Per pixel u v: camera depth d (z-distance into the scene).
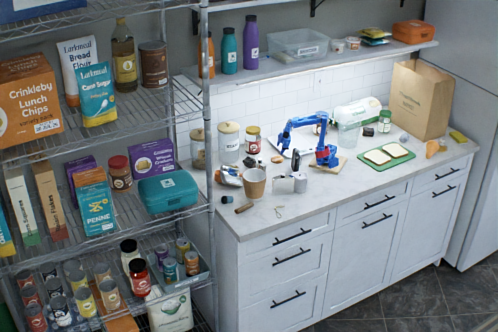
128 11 1.928
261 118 2.519
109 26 1.919
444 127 2.602
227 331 2.433
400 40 2.536
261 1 1.932
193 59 2.184
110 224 1.834
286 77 2.473
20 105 1.518
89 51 1.753
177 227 2.530
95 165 1.917
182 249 2.219
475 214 2.745
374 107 2.678
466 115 2.631
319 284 2.420
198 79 2.058
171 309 2.337
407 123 2.639
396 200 2.410
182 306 2.357
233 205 2.108
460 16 2.469
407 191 2.423
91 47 1.758
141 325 2.487
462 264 2.928
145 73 1.897
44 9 1.404
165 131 2.290
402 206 2.464
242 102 2.415
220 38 2.199
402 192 2.418
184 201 1.961
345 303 2.642
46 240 2.236
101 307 2.258
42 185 1.653
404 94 2.598
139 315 2.745
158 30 2.035
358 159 2.419
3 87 1.459
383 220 2.449
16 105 1.510
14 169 1.649
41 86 1.530
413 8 2.691
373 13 2.564
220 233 2.132
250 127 2.416
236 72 2.122
